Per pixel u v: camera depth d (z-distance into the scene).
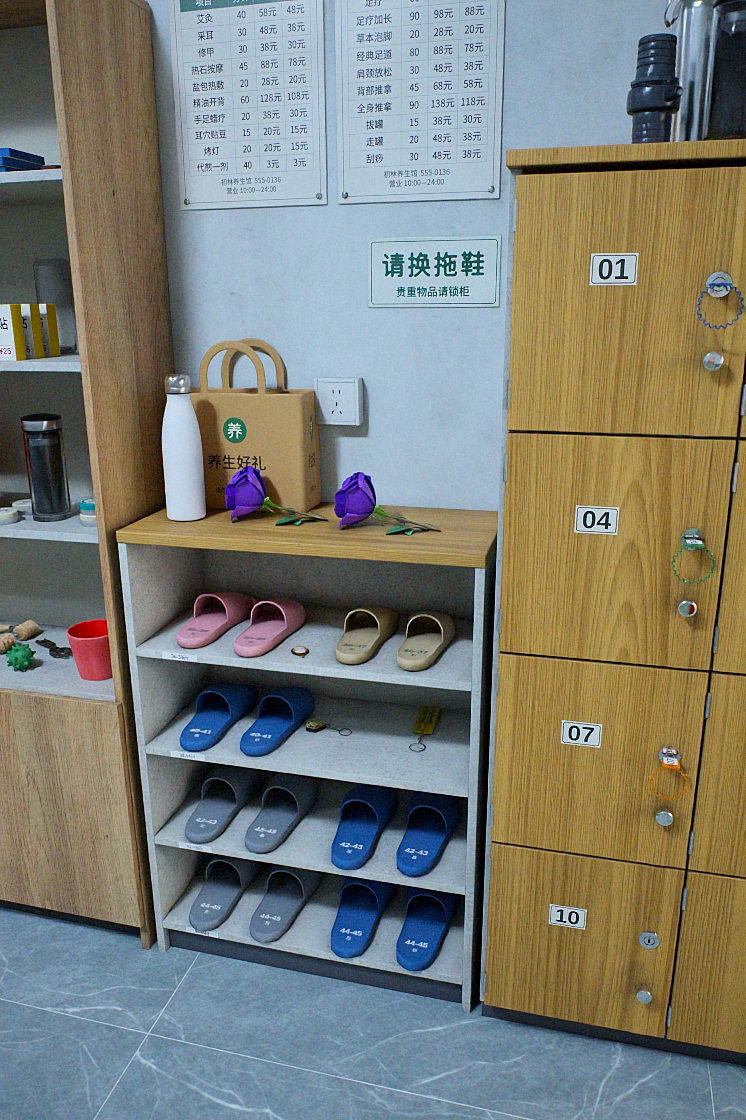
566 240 1.135
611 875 1.387
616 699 1.299
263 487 1.576
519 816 1.399
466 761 1.566
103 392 1.478
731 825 1.309
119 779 1.643
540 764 1.363
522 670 1.325
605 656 1.285
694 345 1.131
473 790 1.473
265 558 1.777
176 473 1.536
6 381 1.819
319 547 1.416
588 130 1.412
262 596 1.805
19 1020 1.601
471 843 1.505
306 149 1.532
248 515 1.582
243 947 1.737
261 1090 1.456
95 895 1.747
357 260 1.569
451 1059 1.514
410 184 1.503
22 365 1.476
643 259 1.118
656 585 1.235
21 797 1.723
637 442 1.185
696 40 1.181
